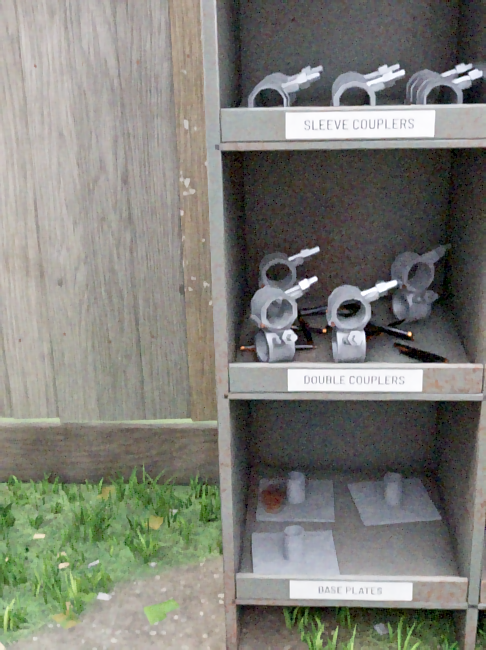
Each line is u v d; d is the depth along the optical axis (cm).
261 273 163.9
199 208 189.2
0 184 190.1
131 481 208.3
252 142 127.5
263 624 167.0
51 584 177.3
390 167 170.8
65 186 189.6
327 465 194.0
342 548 167.4
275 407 189.9
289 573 160.2
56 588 170.2
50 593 167.9
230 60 143.5
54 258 195.0
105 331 200.3
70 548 190.4
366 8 161.2
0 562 186.0
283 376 139.6
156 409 206.1
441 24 161.4
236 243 155.3
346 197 173.4
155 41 178.2
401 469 193.1
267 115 125.9
